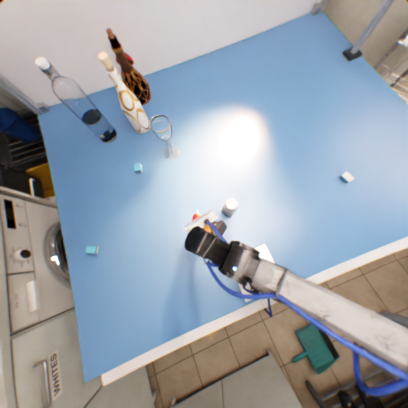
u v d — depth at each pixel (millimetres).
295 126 745
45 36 634
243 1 757
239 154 721
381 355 223
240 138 741
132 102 627
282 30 891
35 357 647
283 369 1253
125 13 653
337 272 591
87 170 732
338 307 248
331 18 1242
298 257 606
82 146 765
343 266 595
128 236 651
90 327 578
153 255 629
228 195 676
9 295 679
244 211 657
